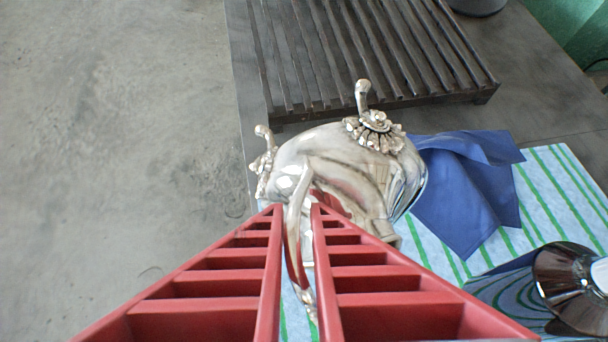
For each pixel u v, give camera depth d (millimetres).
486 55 722
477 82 595
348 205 128
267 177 146
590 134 618
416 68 611
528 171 562
